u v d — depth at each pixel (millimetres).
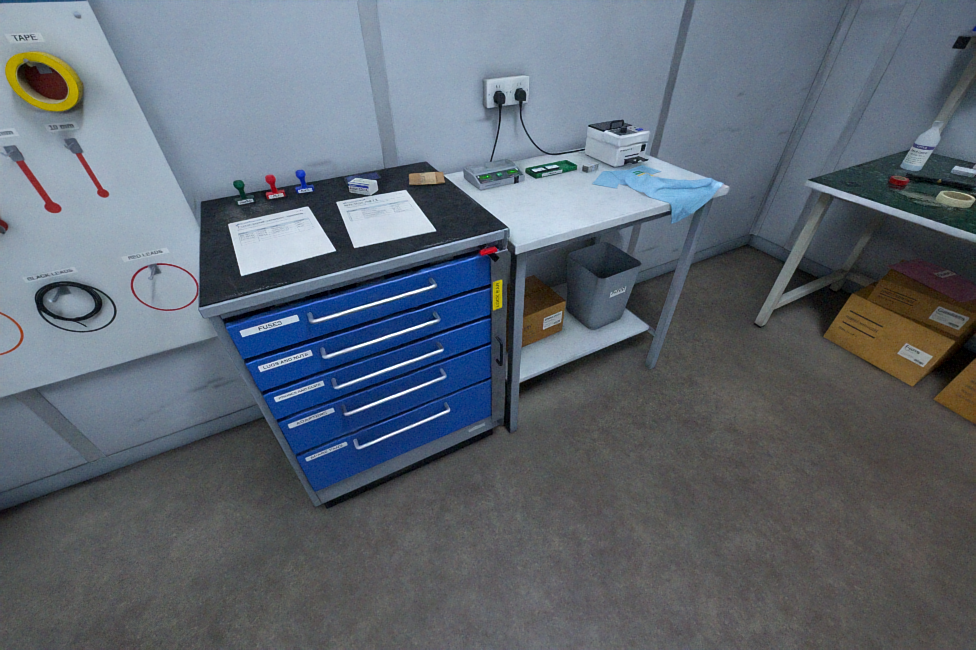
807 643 1178
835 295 2453
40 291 1147
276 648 1185
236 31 1086
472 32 1349
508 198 1378
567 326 1923
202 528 1448
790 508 1477
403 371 1204
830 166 2365
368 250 1003
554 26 1461
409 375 1225
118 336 1321
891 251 2242
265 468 1624
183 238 1252
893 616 1225
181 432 1671
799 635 1193
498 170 1473
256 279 910
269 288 883
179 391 1575
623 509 1482
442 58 1351
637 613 1239
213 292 874
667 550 1374
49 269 1144
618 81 1707
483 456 1653
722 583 1297
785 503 1491
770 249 2803
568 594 1279
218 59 1100
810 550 1369
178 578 1327
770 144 2421
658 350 1937
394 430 1334
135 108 1042
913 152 1771
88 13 921
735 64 1950
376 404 1173
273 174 1312
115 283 1235
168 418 1617
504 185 1465
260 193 1283
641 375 1979
